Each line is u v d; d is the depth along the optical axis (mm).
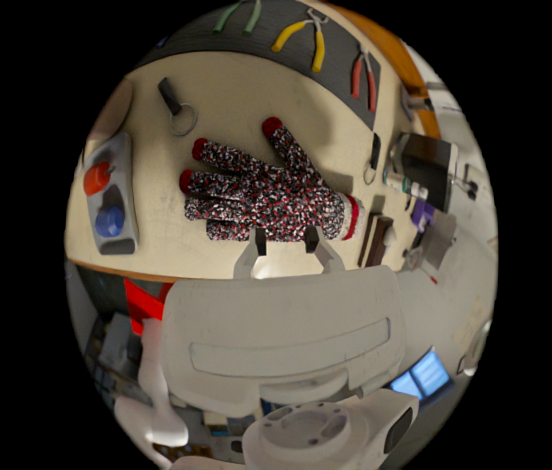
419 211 267
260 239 109
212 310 71
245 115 105
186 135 92
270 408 1089
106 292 637
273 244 196
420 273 808
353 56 63
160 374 203
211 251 169
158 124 67
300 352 65
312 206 150
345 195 165
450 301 432
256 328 69
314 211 152
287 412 71
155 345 248
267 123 111
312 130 133
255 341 65
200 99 76
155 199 108
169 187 111
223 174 123
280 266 220
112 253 84
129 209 82
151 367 189
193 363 55
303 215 153
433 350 518
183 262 160
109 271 98
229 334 65
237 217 144
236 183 127
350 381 53
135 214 100
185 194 124
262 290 79
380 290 81
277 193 138
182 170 109
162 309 297
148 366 182
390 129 147
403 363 773
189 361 54
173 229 135
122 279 747
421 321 714
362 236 254
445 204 98
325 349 66
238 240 161
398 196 240
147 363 186
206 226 152
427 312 668
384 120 136
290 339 67
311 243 113
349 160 166
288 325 70
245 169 122
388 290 81
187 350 57
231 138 114
